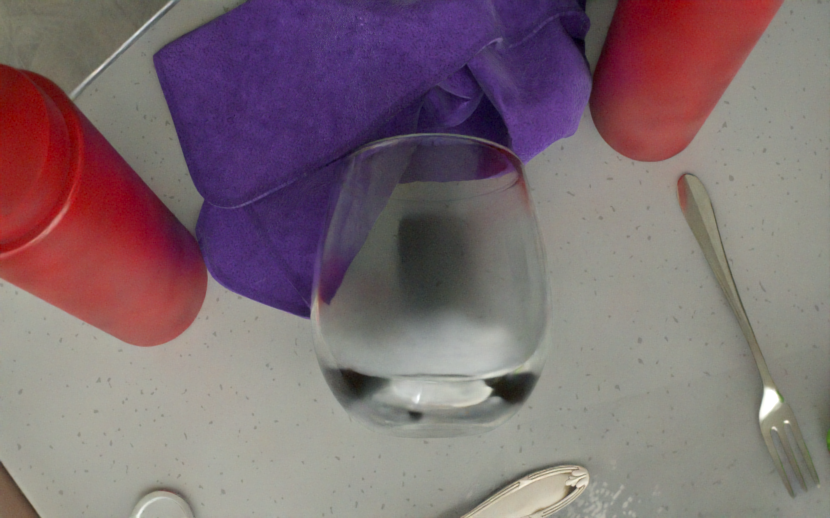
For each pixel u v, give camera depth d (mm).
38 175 257
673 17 319
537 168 440
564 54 416
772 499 408
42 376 423
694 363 420
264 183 430
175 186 441
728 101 446
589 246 432
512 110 405
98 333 427
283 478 413
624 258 431
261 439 417
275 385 421
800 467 410
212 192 433
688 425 415
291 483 412
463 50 401
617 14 368
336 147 428
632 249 432
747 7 299
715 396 417
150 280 355
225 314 428
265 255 431
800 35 452
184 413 419
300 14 442
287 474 413
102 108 450
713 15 306
